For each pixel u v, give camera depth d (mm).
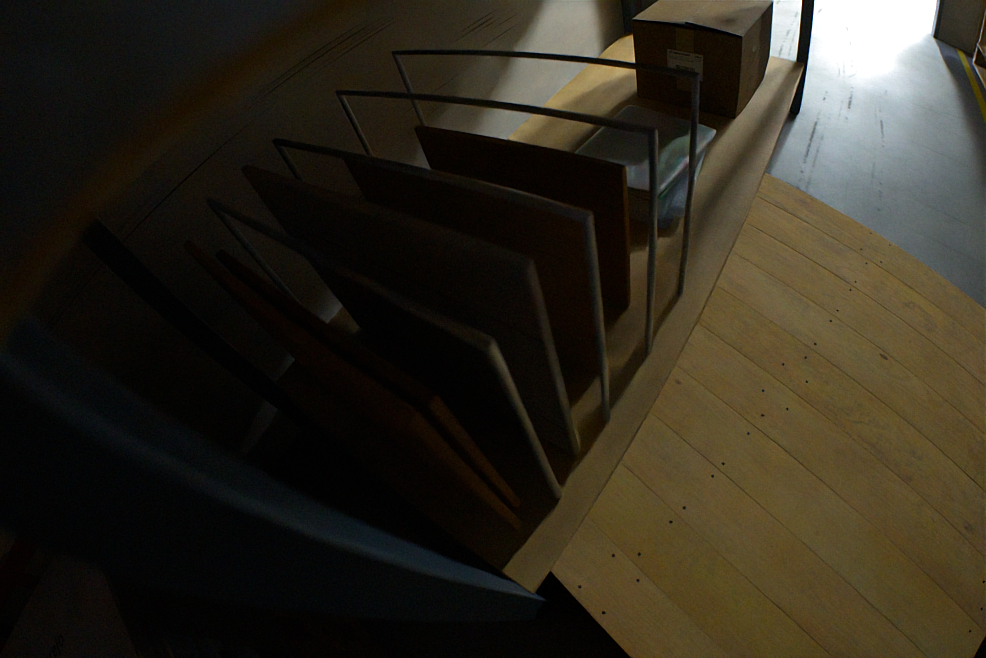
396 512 708
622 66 507
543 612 682
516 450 702
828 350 708
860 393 647
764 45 1011
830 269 796
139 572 95
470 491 503
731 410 706
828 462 607
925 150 1072
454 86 1032
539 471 673
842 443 614
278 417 1002
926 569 451
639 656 537
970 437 523
